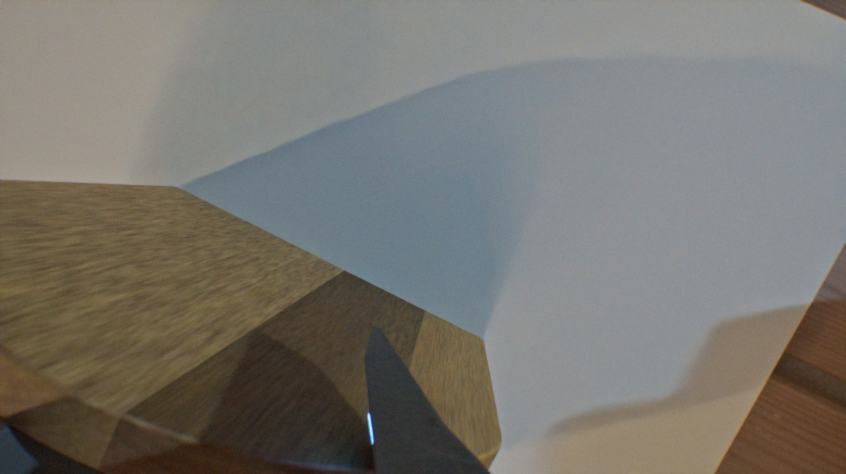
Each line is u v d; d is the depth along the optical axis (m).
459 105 0.190
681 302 0.188
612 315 0.191
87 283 0.095
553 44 0.185
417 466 0.053
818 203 0.182
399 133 0.192
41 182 0.135
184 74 0.198
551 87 0.186
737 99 0.181
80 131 0.203
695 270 0.187
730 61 0.180
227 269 0.137
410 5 0.188
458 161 0.191
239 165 0.199
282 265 0.165
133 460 0.067
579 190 0.188
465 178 0.192
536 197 0.190
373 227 0.196
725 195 0.184
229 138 0.198
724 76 0.181
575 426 0.195
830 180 0.181
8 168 0.207
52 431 0.067
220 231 0.169
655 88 0.183
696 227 0.186
